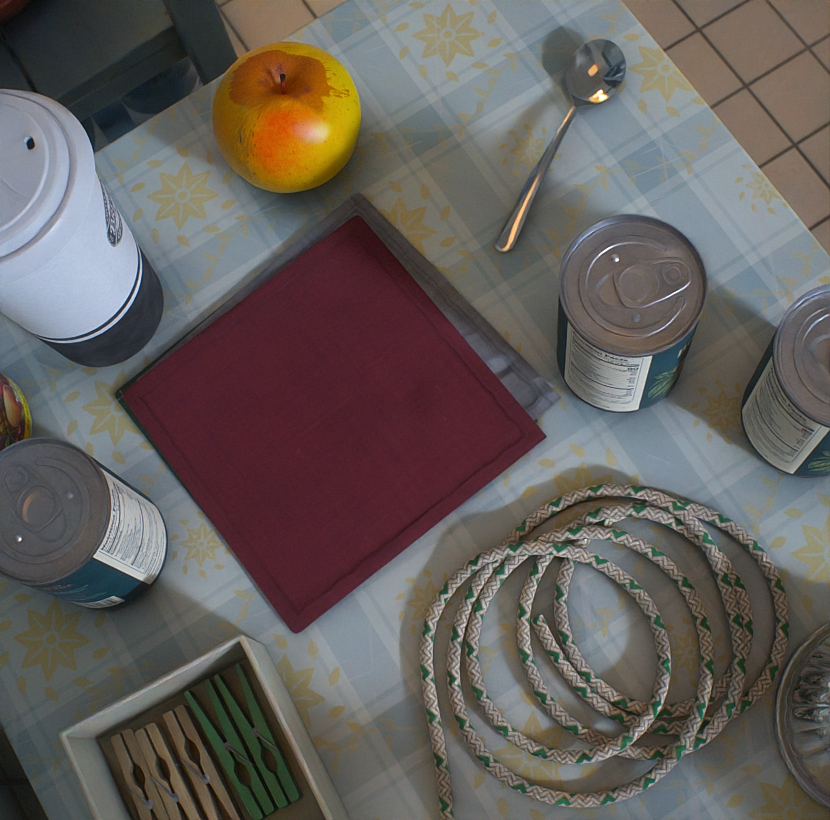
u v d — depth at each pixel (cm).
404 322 66.5
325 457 64.8
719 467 62.9
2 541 55.4
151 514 62.3
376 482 64.2
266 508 64.4
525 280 66.8
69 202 52.5
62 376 68.1
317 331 66.8
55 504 55.6
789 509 62.0
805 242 65.8
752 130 152.6
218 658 59.3
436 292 66.9
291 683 62.1
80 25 107.8
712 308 65.3
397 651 62.0
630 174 67.9
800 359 53.9
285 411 65.8
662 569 61.3
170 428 66.2
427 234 68.2
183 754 60.3
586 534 61.3
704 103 68.7
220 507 64.7
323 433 65.2
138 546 59.7
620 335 55.1
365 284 67.3
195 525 64.9
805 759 56.8
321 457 64.8
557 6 71.4
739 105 153.7
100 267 58.1
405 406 65.1
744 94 154.1
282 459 65.0
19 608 64.7
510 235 67.2
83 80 106.2
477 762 60.1
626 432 63.9
